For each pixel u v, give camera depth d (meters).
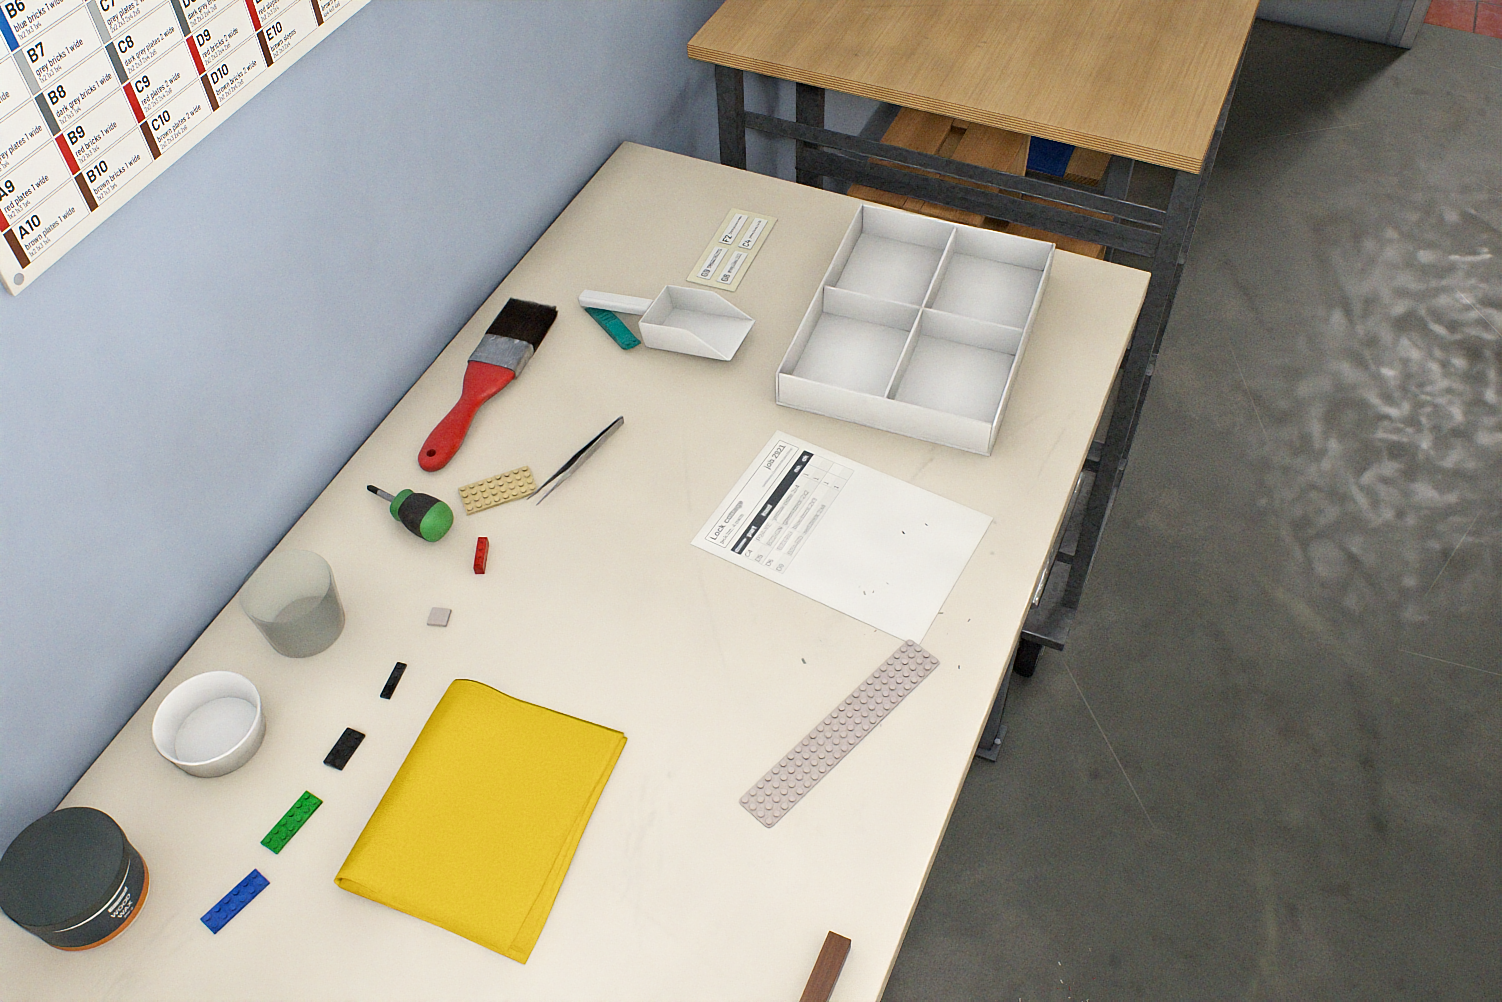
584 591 1.044
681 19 1.500
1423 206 2.771
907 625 1.014
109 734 0.965
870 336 1.225
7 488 0.809
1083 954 1.737
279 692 0.988
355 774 0.941
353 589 1.050
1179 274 1.735
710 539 1.075
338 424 1.120
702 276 1.289
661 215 1.359
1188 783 1.898
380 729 0.965
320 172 0.997
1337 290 2.598
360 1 0.968
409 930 0.863
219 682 0.971
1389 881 1.790
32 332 0.791
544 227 1.351
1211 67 1.342
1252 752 1.928
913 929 1.767
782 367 1.152
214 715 0.972
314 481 1.112
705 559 1.062
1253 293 2.597
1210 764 1.917
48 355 0.808
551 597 1.041
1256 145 2.926
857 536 1.073
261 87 0.901
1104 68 1.344
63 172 0.768
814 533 1.076
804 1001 0.813
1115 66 1.346
